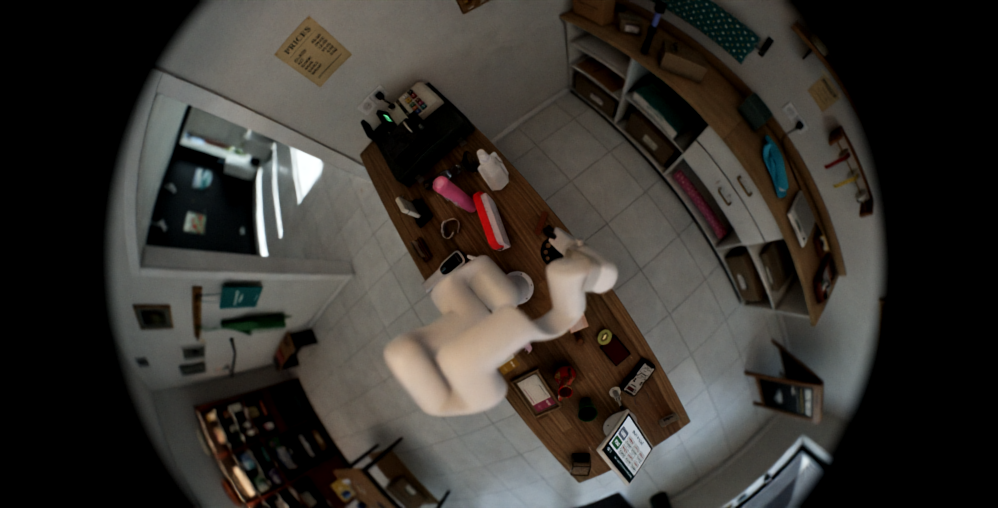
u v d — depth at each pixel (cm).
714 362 128.5
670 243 149.3
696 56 58.4
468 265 58.1
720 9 27.8
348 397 227.6
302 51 47.3
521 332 37.2
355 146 110.8
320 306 229.1
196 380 103.4
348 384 227.4
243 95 41.3
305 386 258.9
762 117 48.4
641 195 157.5
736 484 65.4
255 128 56.5
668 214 150.5
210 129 201.3
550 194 177.4
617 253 161.0
